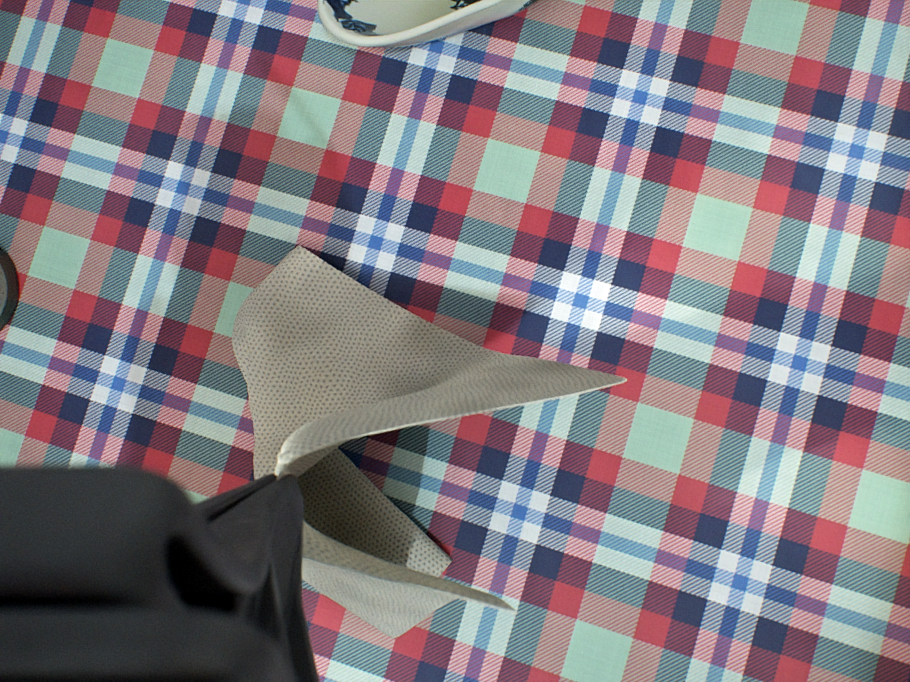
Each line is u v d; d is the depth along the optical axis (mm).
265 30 324
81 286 321
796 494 287
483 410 185
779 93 302
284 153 318
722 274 297
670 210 301
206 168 320
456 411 184
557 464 296
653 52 308
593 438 296
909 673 278
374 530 290
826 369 290
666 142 304
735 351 294
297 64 321
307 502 298
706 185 301
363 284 310
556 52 311
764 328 294
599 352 299
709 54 306
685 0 309
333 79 319
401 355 304
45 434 316
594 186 305
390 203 312
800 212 297
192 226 319
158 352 315
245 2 326
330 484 296
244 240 316
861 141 297
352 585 239
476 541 296
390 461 302
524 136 309
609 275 301
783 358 292
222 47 325
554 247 304
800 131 300
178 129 323
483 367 275
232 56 324
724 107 303
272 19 324
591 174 305
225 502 123
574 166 306
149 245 320
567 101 309
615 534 292
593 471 295
